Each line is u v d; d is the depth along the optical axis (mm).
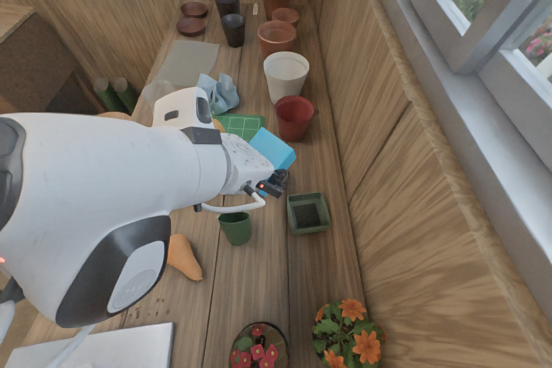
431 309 336
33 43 1334
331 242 619
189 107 262
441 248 316
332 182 715
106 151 163
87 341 487
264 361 349
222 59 1024
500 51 331
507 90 318
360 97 603
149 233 203
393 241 436
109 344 485
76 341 220
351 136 667
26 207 134
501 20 305
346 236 628
